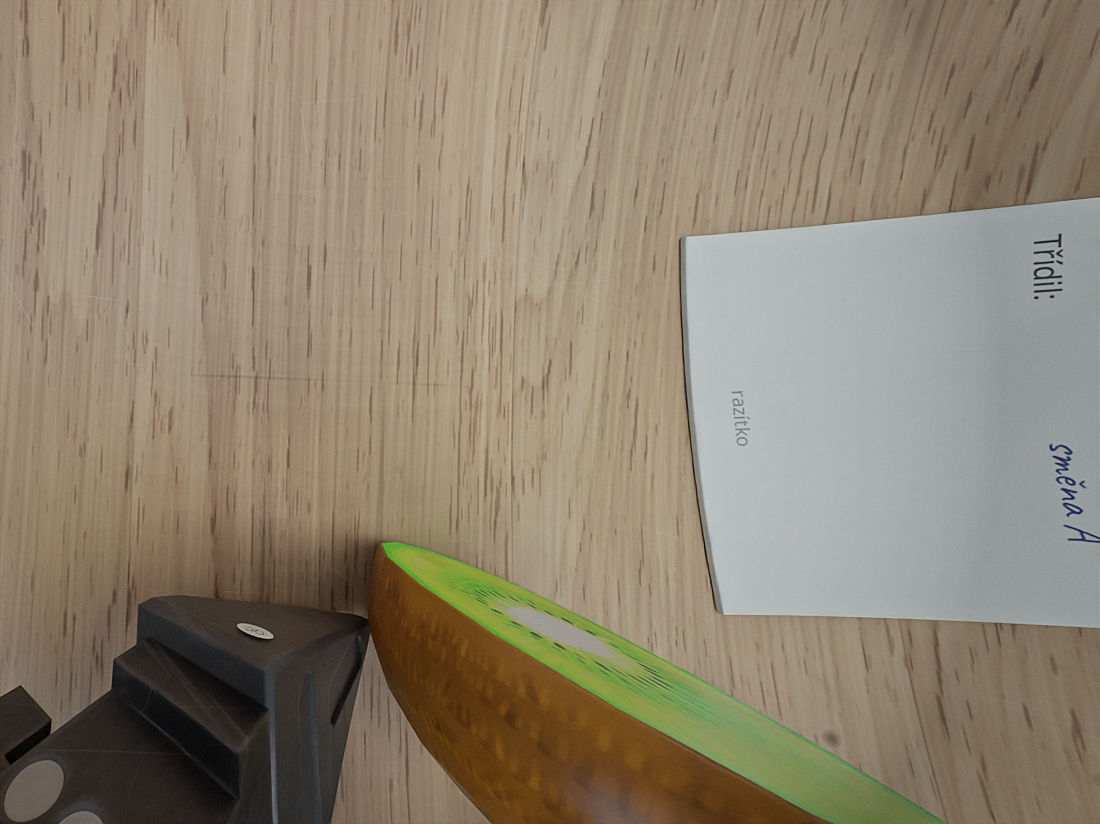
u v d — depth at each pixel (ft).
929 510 0.355
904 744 0.353
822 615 0.346
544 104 0.332
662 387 0.341
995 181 0.366
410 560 0.261
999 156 0.366
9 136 0.284
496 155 0.327
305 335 0.308
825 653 0.350
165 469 0.294
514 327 0.328
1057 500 0.362
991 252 0.361
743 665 0.343
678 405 0.342
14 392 0.282
